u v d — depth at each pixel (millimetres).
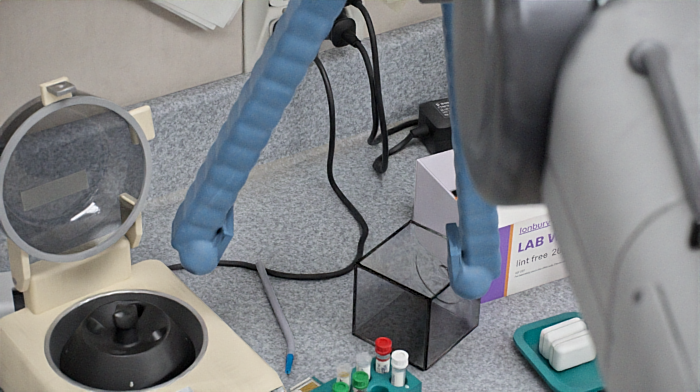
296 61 1127
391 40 1626
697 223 478
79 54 1462
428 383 1370
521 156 586
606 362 523
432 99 1691
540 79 571
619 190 518
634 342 487
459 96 647
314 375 1374
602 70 550
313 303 1450
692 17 560
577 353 1374
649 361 476
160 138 1529
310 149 1635
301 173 1611
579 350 1373
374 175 1611
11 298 1390
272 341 1407
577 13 571
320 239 1525
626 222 509
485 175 613
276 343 1405
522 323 1435
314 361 1388
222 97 1544
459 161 1190
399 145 1639
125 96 1512
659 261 490
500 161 592
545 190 588
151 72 1513
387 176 1610
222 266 1489
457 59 646
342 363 1387
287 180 1600
